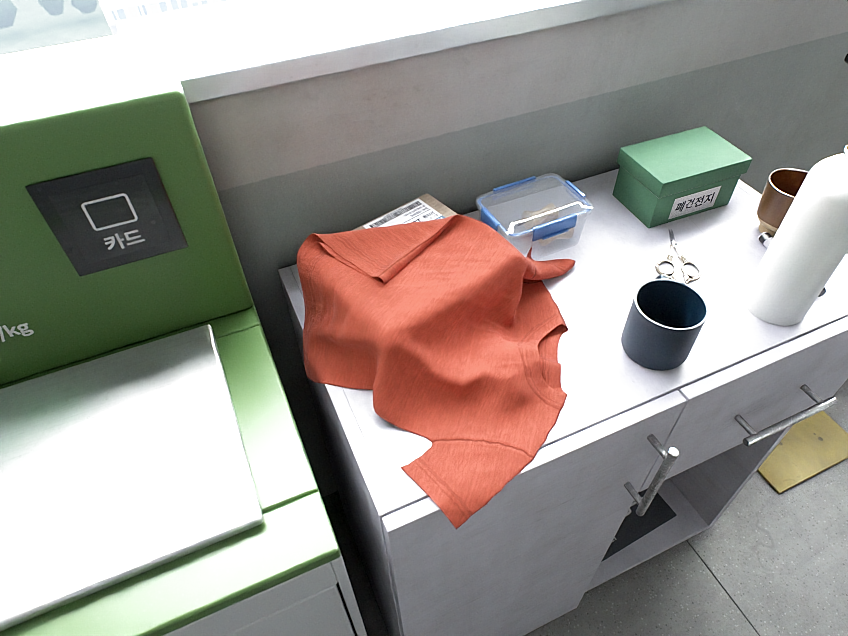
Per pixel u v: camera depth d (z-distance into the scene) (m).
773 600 1.357
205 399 0.681
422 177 0.911
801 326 0.800
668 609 1.348
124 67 0.610
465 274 0.746
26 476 0.618
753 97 1.108
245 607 0.574
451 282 0.736
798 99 1.169
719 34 0.967
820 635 1.306
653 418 0.717
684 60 0.973
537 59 0.854
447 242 0.791
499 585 0.929
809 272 0.730
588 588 1.318
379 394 0.693
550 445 0.685
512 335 0.791
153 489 0.605
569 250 0.916
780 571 1.400
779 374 0.803
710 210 0.977
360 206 0.899
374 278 0.744
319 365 0.765
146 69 0.606
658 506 1.443
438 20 0.766
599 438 0.690
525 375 0.717
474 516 0.689
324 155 0.815
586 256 0.906
